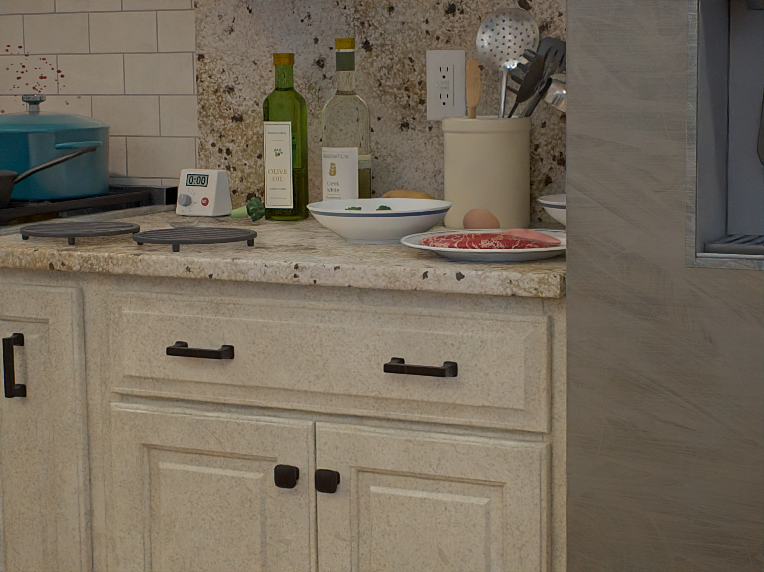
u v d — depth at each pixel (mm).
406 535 2319
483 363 2235
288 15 3002
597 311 2084
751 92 2090
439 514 2292
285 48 3013
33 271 2577
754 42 2081
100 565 2586
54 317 2542
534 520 2229
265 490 2421
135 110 3183
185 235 2527
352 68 2855
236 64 3062
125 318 2484
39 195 2952
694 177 2008
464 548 2282
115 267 2461
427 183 2920
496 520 2265
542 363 2203
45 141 2940
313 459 2376
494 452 2243
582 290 2089
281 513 2404
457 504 2279
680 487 2063
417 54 2900
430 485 2303
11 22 3288
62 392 2552
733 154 2109
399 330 2285
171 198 3145
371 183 2894
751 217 2109
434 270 2234
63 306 2532
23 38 3279
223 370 2419
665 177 2025
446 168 2728
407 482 2319
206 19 3079
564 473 2225
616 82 2038
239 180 3088
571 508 2130
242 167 3082
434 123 2901
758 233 2107
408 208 2669
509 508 2243
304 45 2995
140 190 3148
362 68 2950
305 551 2393
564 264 2262
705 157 2036
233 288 2420
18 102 3303
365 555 2362
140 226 2851
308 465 2377
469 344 2241
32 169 2814
